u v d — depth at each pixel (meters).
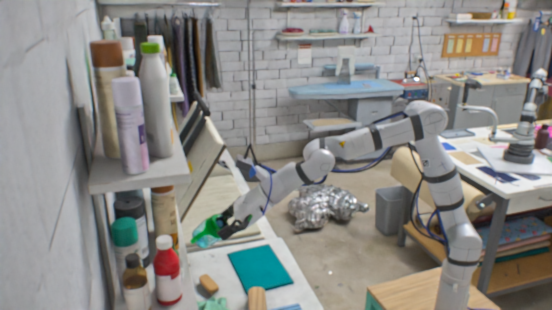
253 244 1.782
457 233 1.294
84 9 1.103
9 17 0.413
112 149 0.802
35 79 0.490
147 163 0.759
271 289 1.522
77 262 0.624
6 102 0.374
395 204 3.379
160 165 0.789
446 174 1.207
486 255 2.480
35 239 0.418
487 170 2.531
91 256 0.767
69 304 0.537
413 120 1.131
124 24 3.976
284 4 4.174
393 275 3.032
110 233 1.130
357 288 2.896
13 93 0.398
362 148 1.138
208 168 1.675
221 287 1.531
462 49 5.243
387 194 3.592
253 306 1.388
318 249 3.308
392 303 1.469
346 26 4.535
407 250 3.318
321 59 4.722
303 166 1.123
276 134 4.875
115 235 0.860
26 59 0.458
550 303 2.777
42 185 0.472
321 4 4.291
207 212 1.996
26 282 0.374
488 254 2.464
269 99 4.695
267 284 1.534
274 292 1.510
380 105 4.595
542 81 2.569
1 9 0.391
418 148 1.240
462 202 1.265
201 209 2.021
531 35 5.215
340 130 5.125
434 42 5.100
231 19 4.265
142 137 0.735
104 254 0.901
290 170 1.141
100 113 0.781
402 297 1.497
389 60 4.994
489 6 5.166
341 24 4.527
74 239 0.622
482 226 3.122
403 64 5.074
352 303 2.761
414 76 4.716
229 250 1.740
